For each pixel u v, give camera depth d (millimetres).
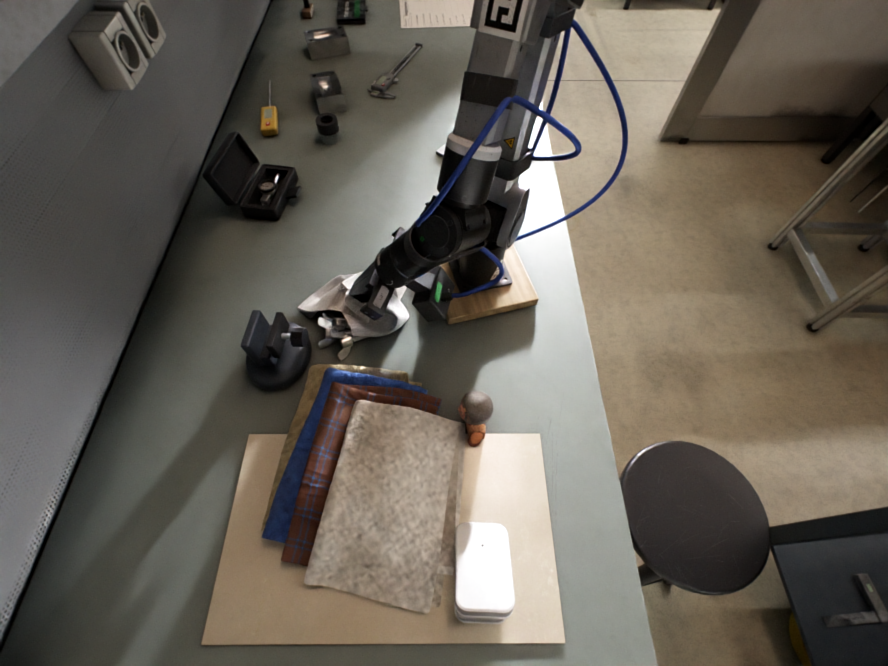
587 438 582
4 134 445
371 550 485
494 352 648
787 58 1901
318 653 461
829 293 1591
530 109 396
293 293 701
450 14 1176
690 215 1985
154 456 566
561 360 642
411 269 531
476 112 408
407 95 984
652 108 2405
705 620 1194
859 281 1797
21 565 475
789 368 1590
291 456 534
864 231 1771
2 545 442
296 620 474
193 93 788
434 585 486
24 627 472
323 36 1062
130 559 506
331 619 475
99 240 569
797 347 1635
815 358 1612
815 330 1657
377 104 966
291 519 507
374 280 573
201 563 504
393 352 647
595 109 2397
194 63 812
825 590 1045
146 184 661
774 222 1966
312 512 501
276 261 735
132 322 630
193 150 788
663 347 1632
